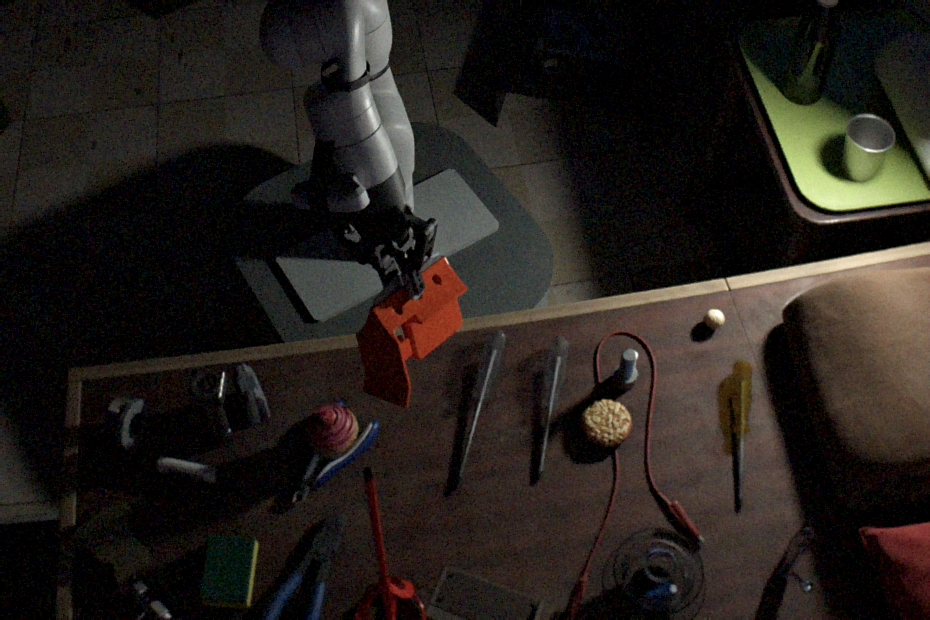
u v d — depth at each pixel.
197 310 2.169
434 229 1.205
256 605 1.266
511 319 1.543
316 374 1.492
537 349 1.509
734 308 1.541
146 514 1.351
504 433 1.420
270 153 2.456
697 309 1.543
